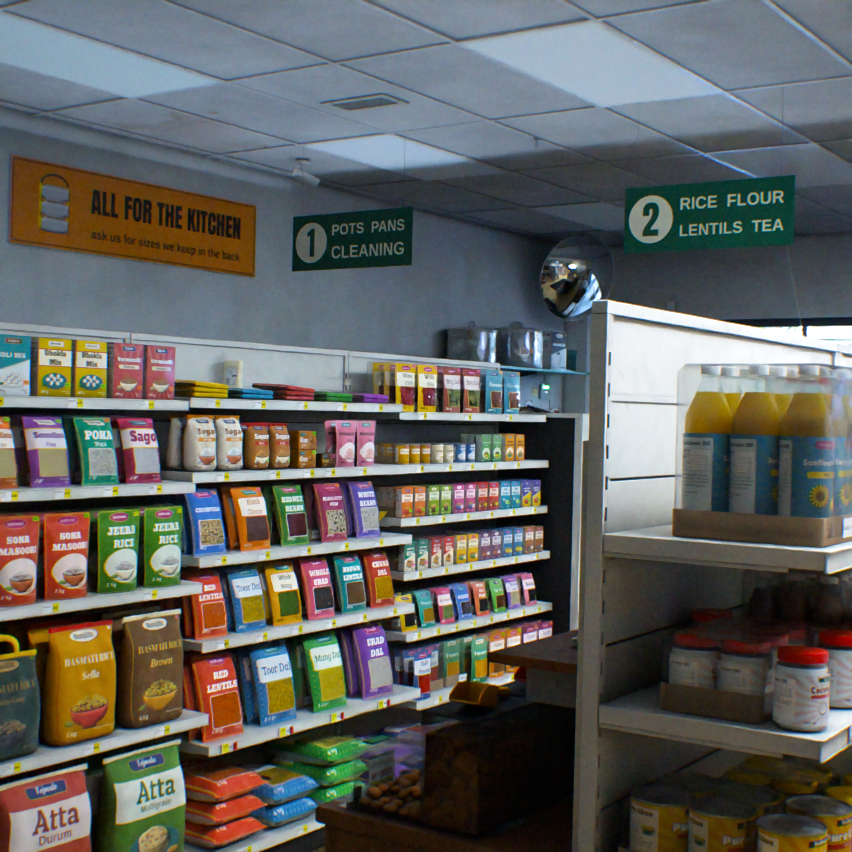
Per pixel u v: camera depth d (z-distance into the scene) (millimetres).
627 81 5602
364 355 5613
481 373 6074
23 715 3692
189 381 4406
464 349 9368
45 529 3833
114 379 4098
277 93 5980
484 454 5898
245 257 7856
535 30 4889
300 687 4891
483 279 10070
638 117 6309
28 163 6531
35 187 6571
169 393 4294
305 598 4855
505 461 6051
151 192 7219
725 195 5742
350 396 5084
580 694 2166
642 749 2297
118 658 4108
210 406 4438
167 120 6612
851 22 4707
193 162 7490
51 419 3960
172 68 5560
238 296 7827
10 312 6477
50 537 3838
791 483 1995
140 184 7150
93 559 4062
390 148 7166
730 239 5728
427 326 9465
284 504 4768
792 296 10172
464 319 9864
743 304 10399
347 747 4898
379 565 5223
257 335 7974
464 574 6150
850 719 2063
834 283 9985
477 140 6937
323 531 4929
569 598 6317
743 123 6371
